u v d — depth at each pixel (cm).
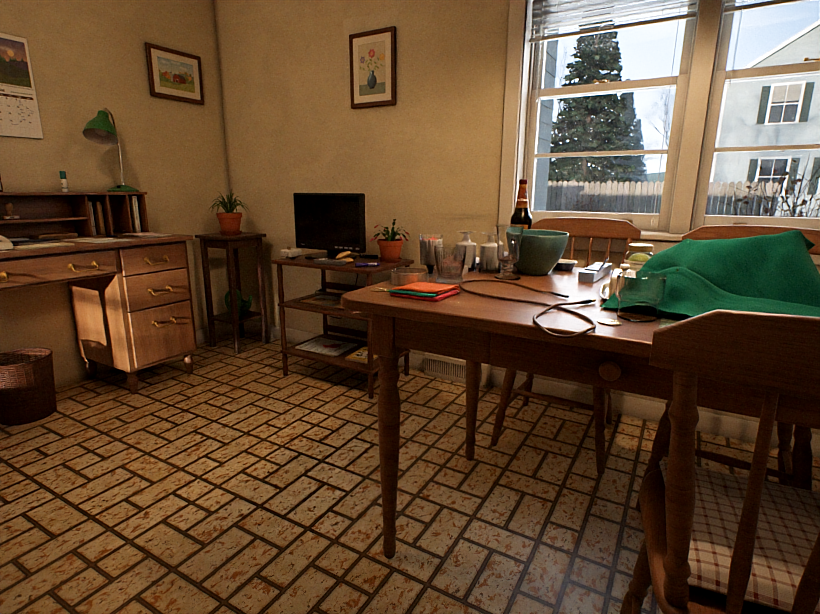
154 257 230.6
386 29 237.5
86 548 135.4
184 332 249.8
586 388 223.6
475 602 118.1
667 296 98.8
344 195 234.2
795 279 92.5
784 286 93.6
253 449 186.7
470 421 174.7
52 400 214.3
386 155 254.0
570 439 195.1
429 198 246.1
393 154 251.8
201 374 261.7
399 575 126.2
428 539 139.2
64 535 140.4
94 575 126.0
